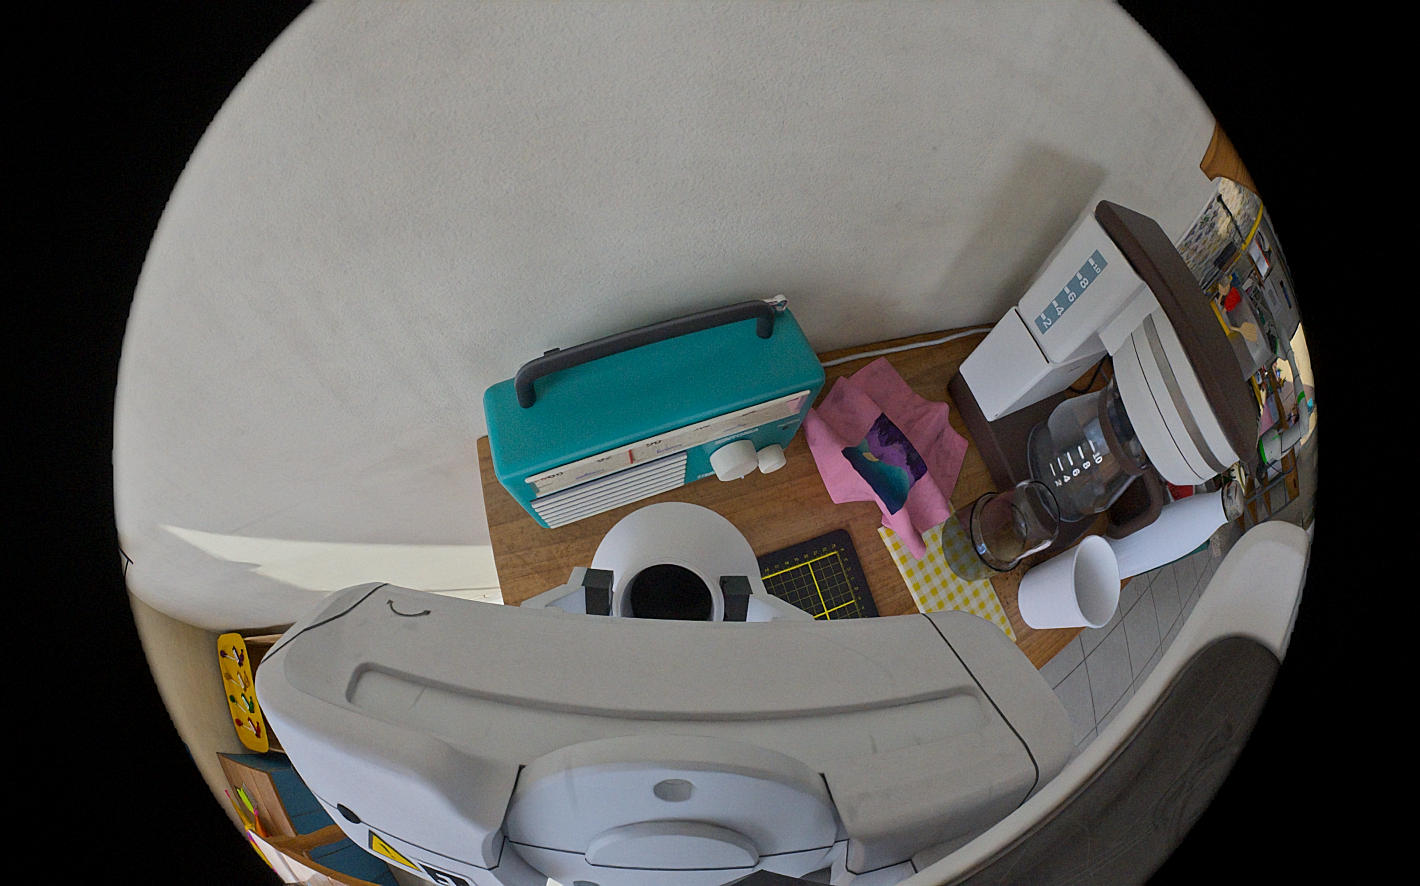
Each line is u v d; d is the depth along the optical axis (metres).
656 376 0.320
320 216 0.159
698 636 0.110
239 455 0.270
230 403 0.217
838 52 0.183
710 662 0.100
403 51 0.105
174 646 0.406
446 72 0.131
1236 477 0.538
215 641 0.694
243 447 0.266
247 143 0.077
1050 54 0.162
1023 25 0.142
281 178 0.118
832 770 0.068
